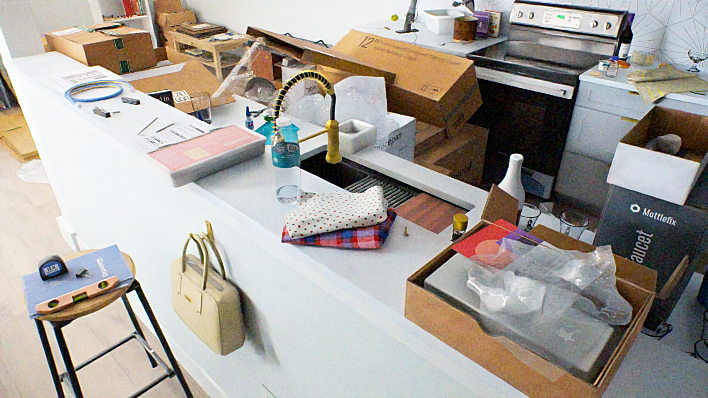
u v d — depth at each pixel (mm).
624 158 984
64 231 2879
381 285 876
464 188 1684
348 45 3575
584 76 2801
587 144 2965
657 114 1161
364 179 1848
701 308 1169
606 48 3174
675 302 1100
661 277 1042
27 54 2334
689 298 1199
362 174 1920
